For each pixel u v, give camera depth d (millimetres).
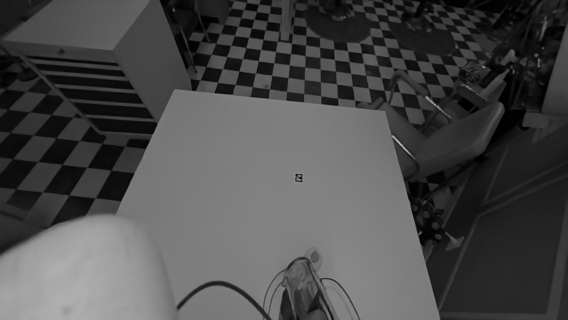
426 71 2914
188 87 2252
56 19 1355
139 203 770
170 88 1901
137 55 1466
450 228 1548
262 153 926
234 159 899
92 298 84
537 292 687
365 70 2803
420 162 1342
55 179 1699
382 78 2747
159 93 1738
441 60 3088
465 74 1593
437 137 1420
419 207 1044
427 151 1356
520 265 813
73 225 99
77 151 1841
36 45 1233
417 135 1712
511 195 1175
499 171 1496
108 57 1289
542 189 995
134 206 763
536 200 979
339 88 2572
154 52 1653
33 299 74
